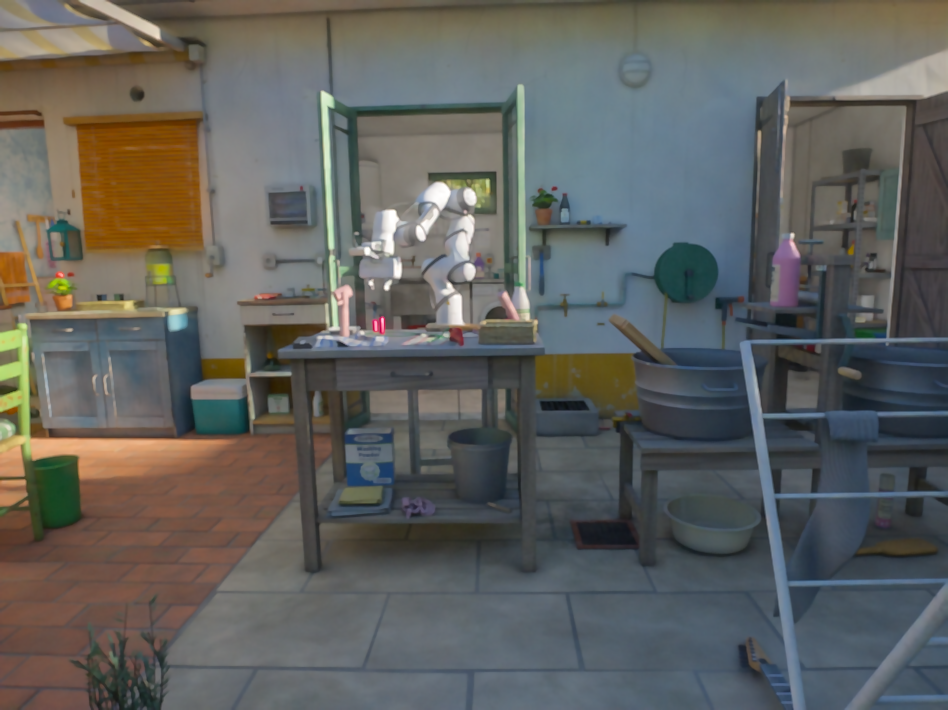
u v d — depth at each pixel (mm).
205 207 4168
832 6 3832
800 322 6678
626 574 2170
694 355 2550
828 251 6227
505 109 3864
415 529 2575
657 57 3919
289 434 4045
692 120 3972
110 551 2410
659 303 4166
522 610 1961
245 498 2948
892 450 2105
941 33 3832
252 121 4068
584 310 4191
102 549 2427
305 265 4208
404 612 1963
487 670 1677
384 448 2506
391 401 4944
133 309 4083
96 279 4273
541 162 4047
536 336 2306
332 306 3729
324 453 3624
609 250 4122
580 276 4156
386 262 2456
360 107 4027
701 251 3902
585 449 3614
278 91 4032
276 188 4024
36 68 3979
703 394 2123
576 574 2179
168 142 4073
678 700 1538
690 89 3942
